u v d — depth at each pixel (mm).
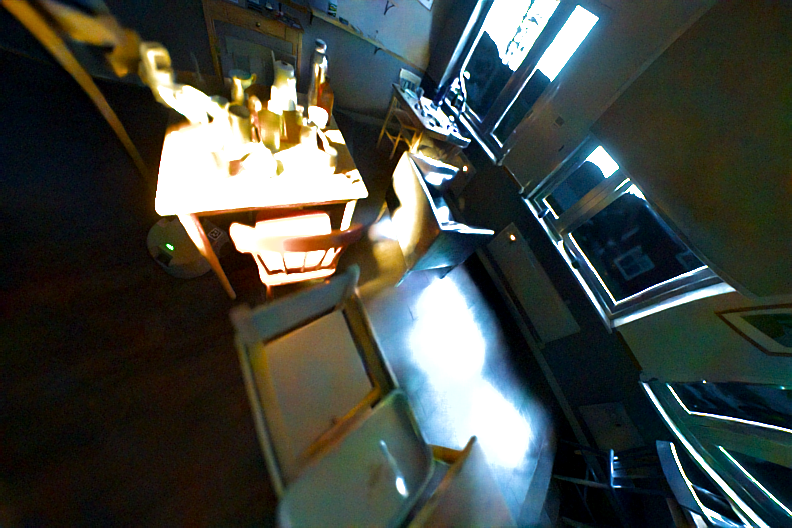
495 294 2318
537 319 1966
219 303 1018
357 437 464
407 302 1642
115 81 1292
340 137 1060
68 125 1012
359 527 377
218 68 1428
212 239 1013
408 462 485
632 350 1382
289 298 441
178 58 1416
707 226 988
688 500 869
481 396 1525
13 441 545
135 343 763
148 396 711
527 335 2152
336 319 761
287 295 1220
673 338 1174
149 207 1043
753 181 881
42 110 991
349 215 1037
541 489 1341
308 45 1867
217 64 1401
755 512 1128
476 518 472
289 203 781
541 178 1809
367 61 2271
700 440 1203
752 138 871
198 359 862
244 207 680
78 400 614
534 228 1941
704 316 1055
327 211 1711
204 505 647
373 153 2560
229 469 736
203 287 1013
